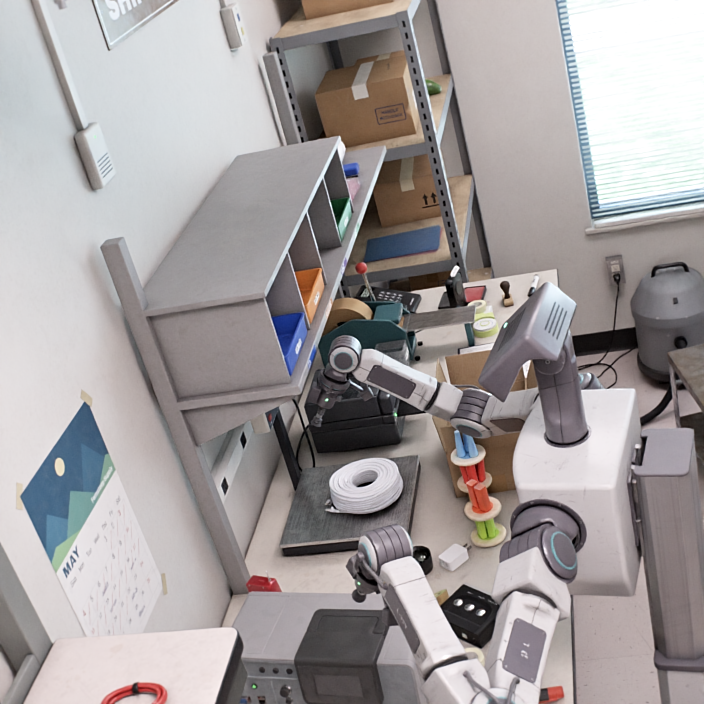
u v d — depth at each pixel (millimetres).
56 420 1817
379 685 1931
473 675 1456
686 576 1816
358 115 3539
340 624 2015
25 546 1665
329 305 2430
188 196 2556
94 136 2049
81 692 1478
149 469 2142
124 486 2026
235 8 2989
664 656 1935
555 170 4355
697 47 4025
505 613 1575
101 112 2152
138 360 2165
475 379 2712
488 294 3455
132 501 2049
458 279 3323
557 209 4437
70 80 2001
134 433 2100
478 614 2117
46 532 1730
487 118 4285
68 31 2053
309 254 2482
